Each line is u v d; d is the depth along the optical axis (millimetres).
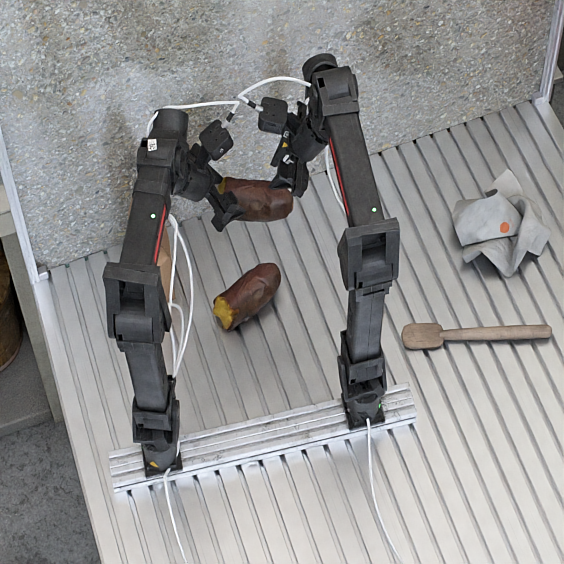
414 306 2394
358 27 2307
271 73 2306
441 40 2420
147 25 2107
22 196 2280
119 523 2170
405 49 2399
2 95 2088
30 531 3088
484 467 2214
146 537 2156
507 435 2260
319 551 2138
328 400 2291
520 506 2173
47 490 3147
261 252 2465
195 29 2156
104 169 2315
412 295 2407
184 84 2240
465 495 2191
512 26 2470
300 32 2259
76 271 2450
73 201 2343
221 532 2159
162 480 2204
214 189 2140
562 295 2401
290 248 2469
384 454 2232
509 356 2332
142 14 2085
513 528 2152
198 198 2135
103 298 2416
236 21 2180
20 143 2184
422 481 2203
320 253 2467
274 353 2345
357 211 1882
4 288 3112
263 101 2055
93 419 2278
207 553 2139
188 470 2200
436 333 2345
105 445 2250
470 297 2403
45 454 3200
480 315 2380
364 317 2011
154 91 2224
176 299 2412
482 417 2267
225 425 2233
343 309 2395
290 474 2223
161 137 2038
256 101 2344
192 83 2246
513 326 2339
